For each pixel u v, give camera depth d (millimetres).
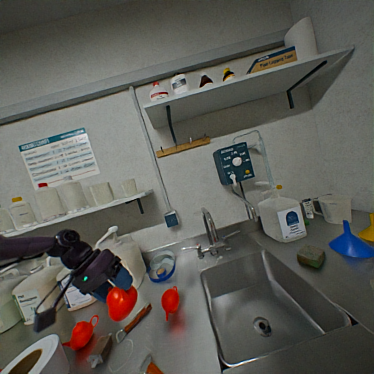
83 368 400
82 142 782
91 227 816
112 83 734
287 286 572
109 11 748
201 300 500
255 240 756
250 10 783
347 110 684
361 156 684
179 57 780
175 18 766
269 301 577
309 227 728
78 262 283
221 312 590
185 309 485
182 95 563
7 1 630
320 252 517
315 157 856
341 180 797
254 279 667
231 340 488
